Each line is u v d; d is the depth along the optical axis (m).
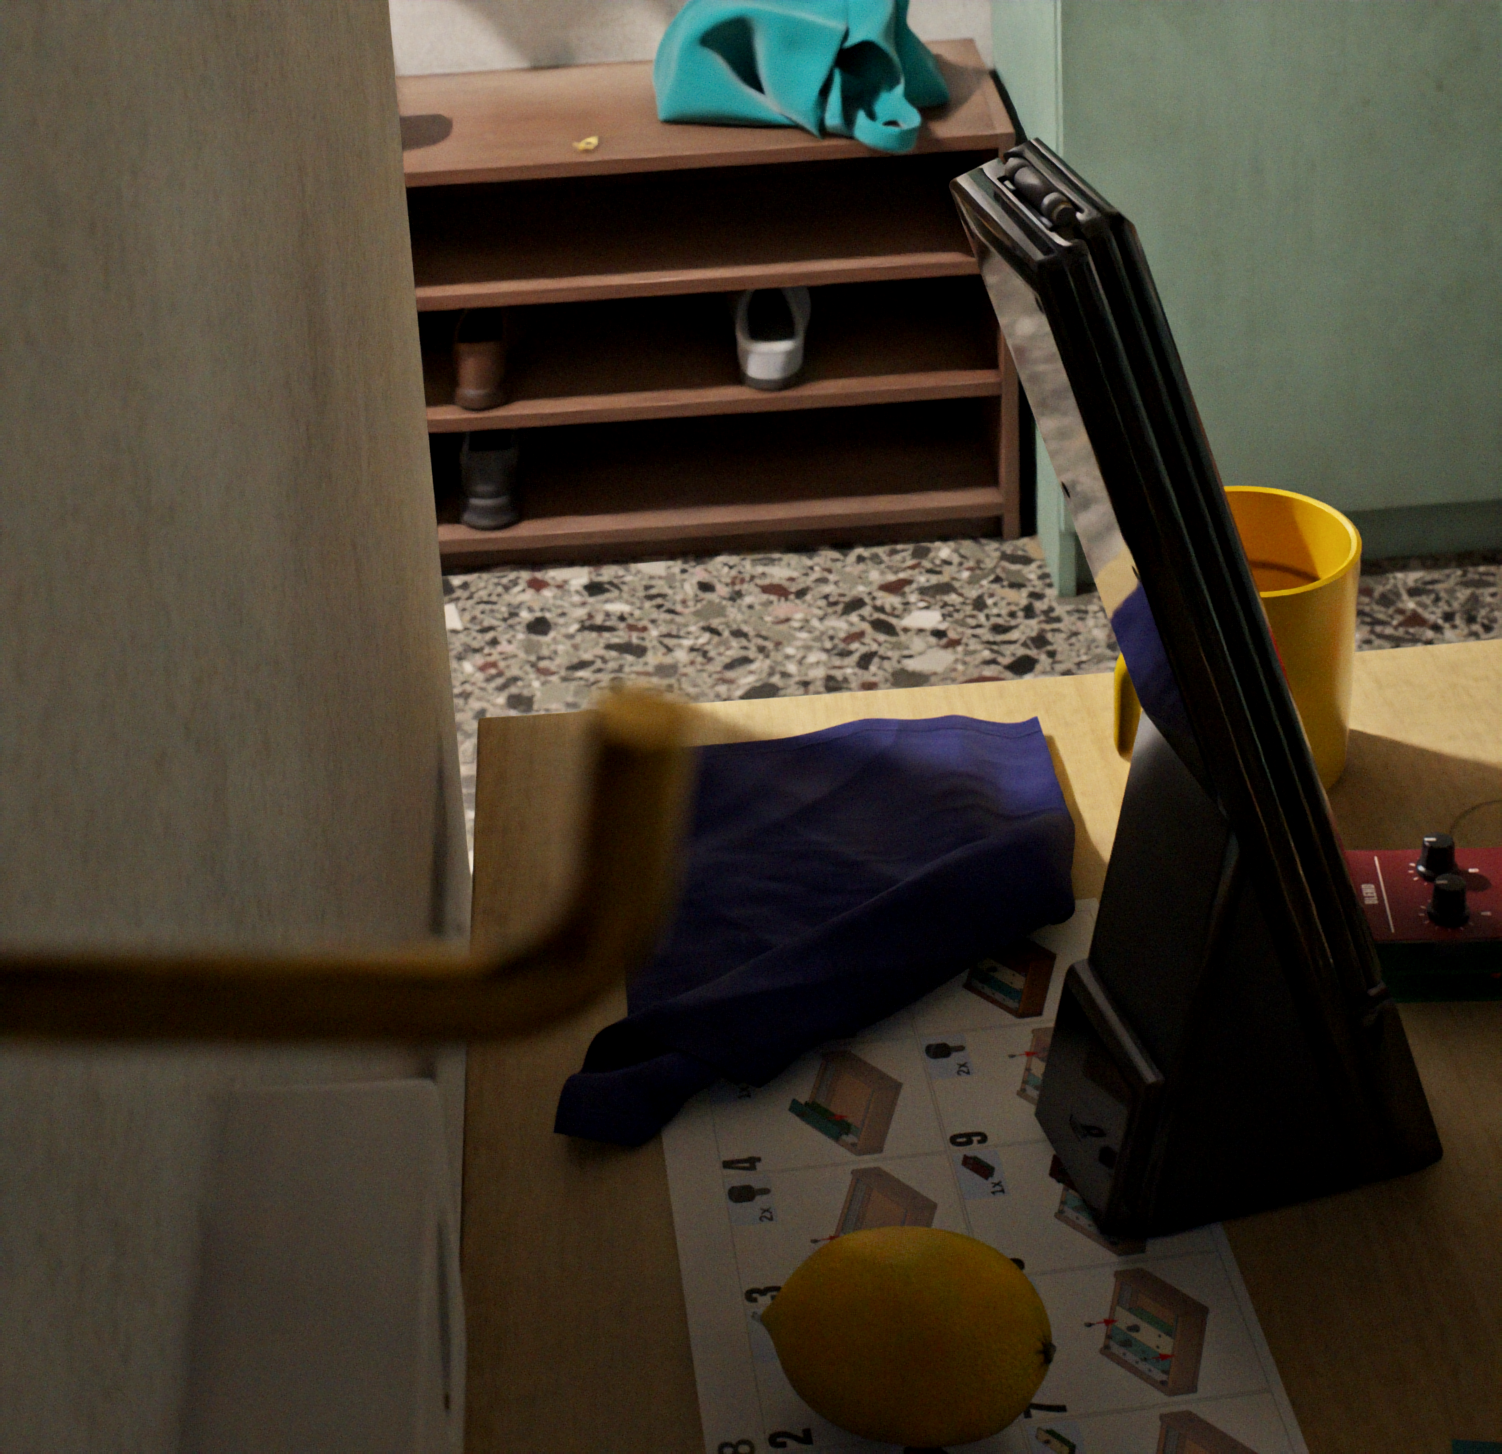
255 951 0.155
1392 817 1.005
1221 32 2.650
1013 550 2.959
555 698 2.742
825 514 2.963
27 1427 0.337
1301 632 0.985
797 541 2.995
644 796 0.147
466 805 2.578
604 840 0.149
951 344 3.013
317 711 0.705
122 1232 0.407
